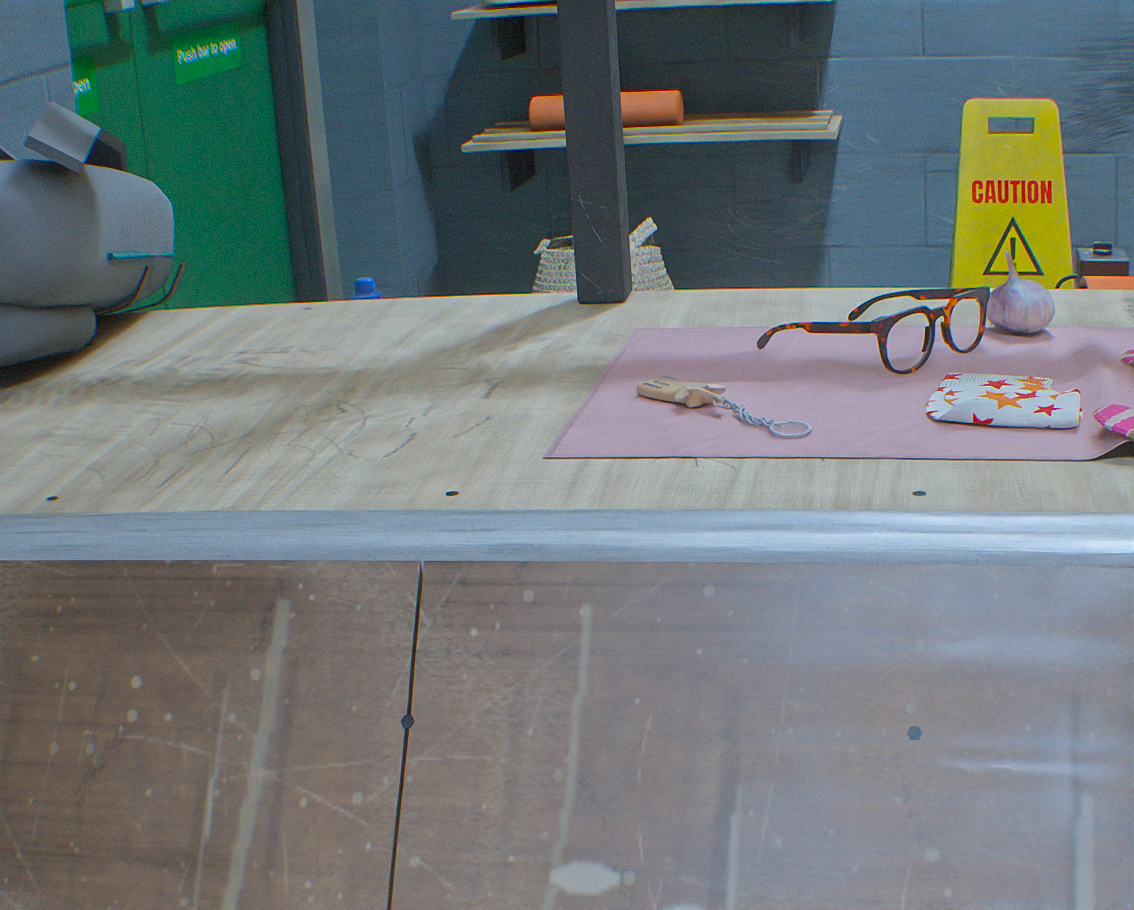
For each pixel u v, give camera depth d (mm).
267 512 1009
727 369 1252
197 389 1304
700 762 919
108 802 962
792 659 928
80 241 1345
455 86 3825
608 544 958
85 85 2714
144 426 1219
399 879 921
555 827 919
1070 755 891
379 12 3495
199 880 938
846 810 899
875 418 1125
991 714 904
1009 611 917
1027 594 918
